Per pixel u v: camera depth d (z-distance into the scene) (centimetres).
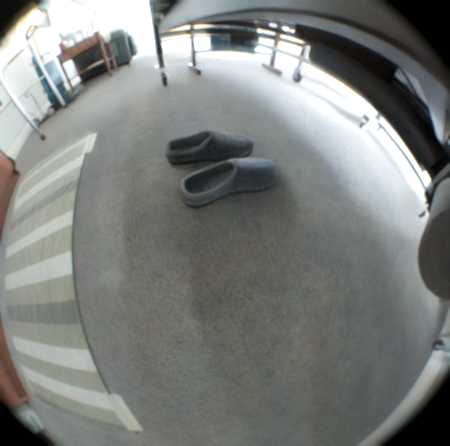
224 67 85.2
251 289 29.1
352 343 22.0
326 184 39.7
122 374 20.0
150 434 11.5
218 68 83.3
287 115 54.3
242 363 22.9
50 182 39.8
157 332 25.2
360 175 42.7
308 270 30.3
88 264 29.9
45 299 24.0
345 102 77.8
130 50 107.6
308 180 39.9
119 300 27.3
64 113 70.9
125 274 29.6
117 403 15.4
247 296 28.5
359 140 53.4
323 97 72.6
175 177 39.3
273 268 30.7
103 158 43.3
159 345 24.1
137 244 32.3
